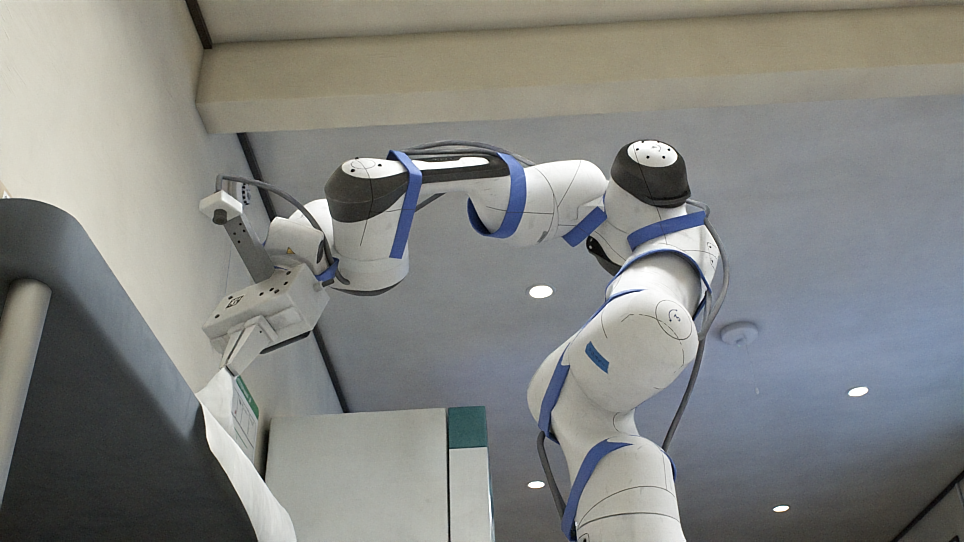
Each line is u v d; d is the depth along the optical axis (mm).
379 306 3747
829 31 2522
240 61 2532
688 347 1019
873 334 4114
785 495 5783
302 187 3104
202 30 2507
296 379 3495
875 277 3723
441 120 2542
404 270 1250
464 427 2949
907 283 3772
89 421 731
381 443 2929
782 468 5403
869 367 4379
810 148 3050
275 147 2936
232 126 2529
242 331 1091
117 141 1929
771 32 2527
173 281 2218
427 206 3217
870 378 4476
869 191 3255
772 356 4246
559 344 4073
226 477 882
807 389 4547
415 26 2553
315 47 2552
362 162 1192
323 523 2797
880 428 4982
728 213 3326
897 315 3984
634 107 2532
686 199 1296
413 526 2782
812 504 5943
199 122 2487
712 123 2929
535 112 2531
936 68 2458
